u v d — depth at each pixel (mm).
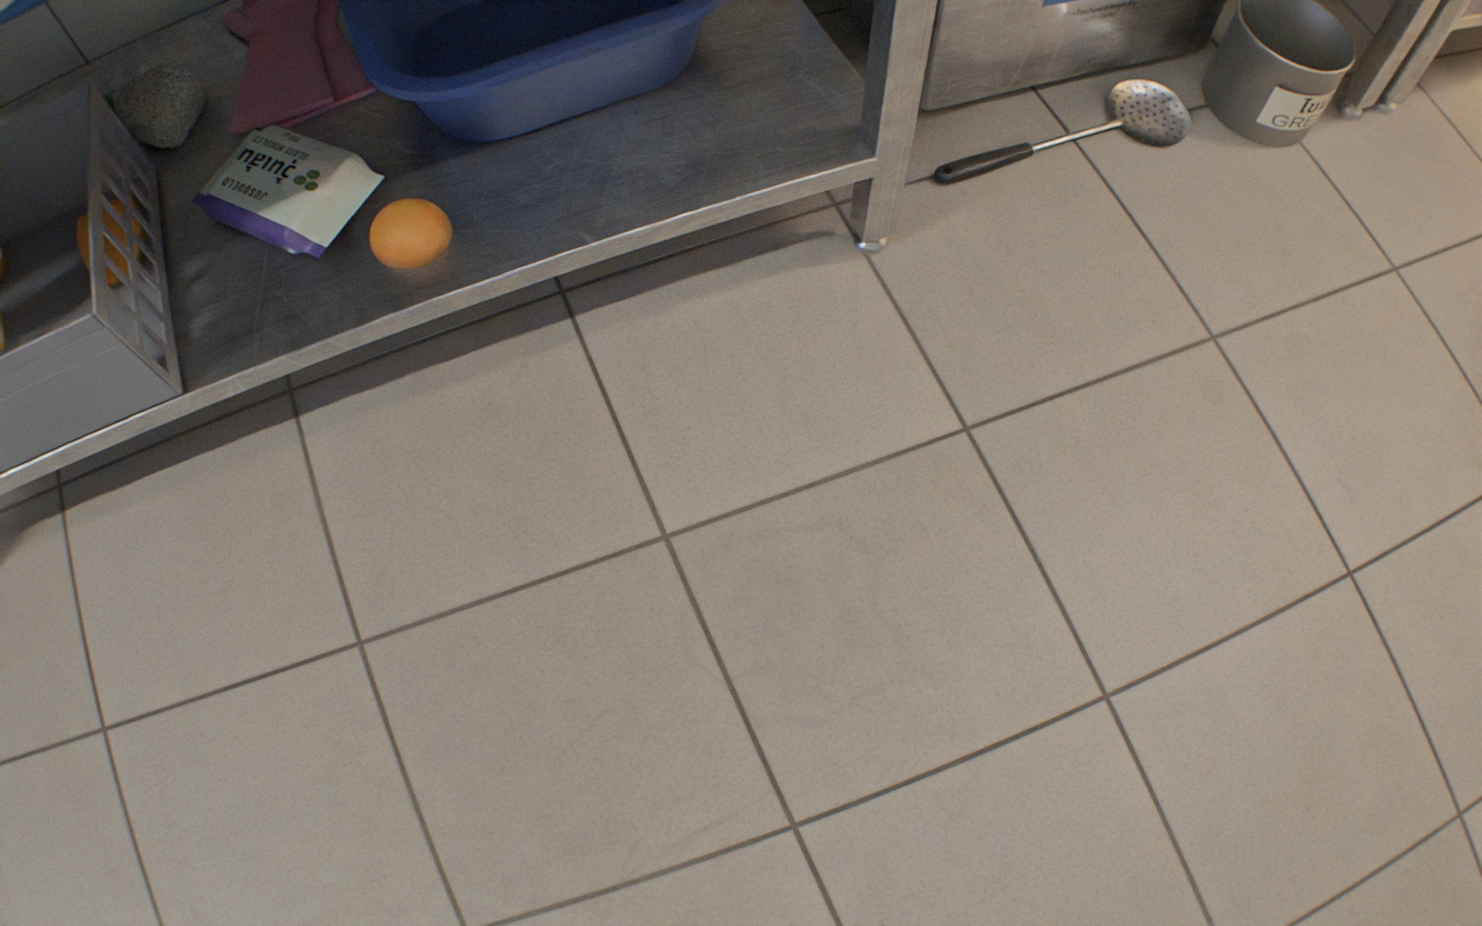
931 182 1127
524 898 858
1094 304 1063
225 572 980
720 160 925
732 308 1072
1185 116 1151
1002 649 931
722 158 926
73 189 918
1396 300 1060
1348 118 1165
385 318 876
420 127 957
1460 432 995
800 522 983
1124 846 855
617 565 973
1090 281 1074
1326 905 817
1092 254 1087
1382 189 1123
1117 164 1135
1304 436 999
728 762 901
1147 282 1073
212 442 1035
